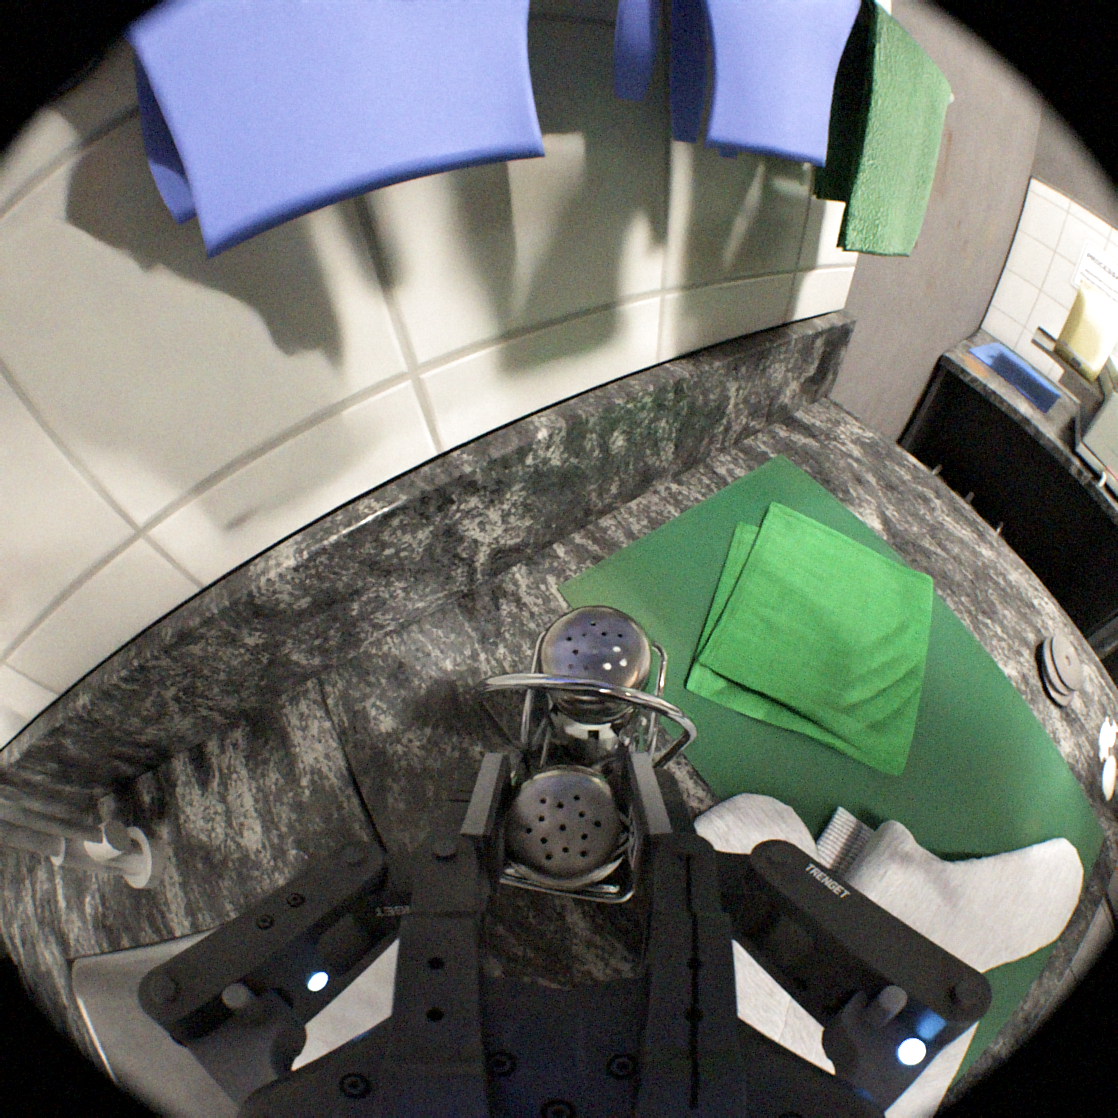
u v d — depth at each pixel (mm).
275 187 51
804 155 97
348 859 65
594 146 128
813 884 54
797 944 54
